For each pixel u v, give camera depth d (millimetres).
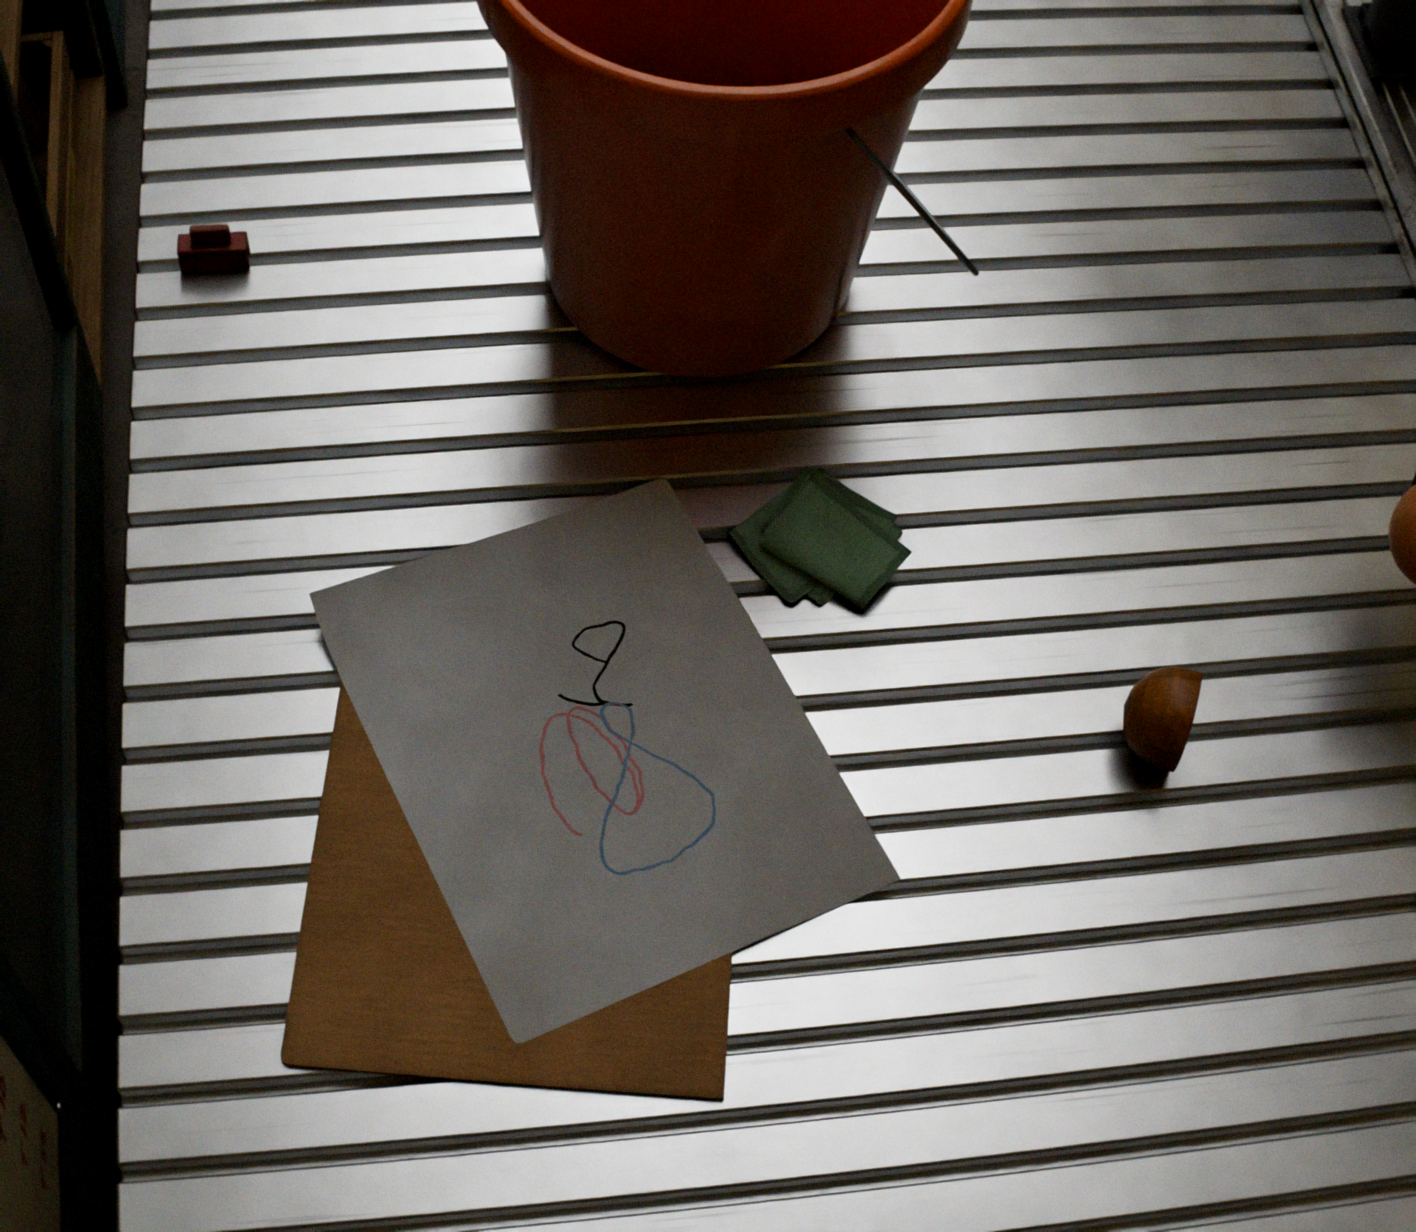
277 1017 1033
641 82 989
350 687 1115
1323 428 1258
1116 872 1106
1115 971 1064
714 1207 987
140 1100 1005
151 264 1266
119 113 2346
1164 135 1378
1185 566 1197
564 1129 1005
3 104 1638
